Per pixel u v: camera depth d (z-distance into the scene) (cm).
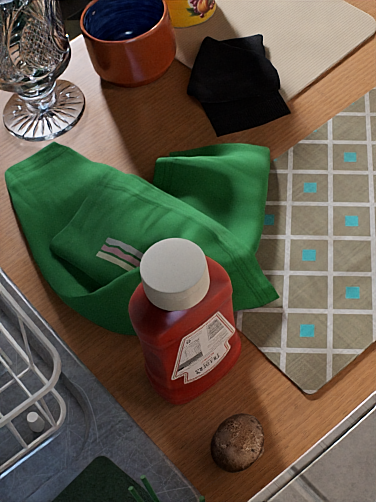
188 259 62.8
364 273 79.8
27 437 74.6
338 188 85.7
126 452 72.0
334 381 74.1
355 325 76.7
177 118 93.7
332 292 79.0
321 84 94.5
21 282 83.5
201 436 72.5
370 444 53.3
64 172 90.5
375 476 52.1
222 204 84.5
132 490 30.8
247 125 91.8
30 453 73.5
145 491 66.5
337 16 100.5
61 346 78.6
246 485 69.5
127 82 95.3
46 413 75.8
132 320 65.3
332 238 82.4
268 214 84.8
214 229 80.5
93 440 72.9
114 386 76.1
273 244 82.7
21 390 77.3
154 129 93.1
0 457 73.7
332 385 73.9
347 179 86.3
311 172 87.2
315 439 71.2
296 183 86.6
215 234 79.9
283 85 94.7
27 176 90.0
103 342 78.7
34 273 83.9
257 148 88.1
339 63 96.2
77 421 75.0
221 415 73.4
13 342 77.3
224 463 68.5
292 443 71.2
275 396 73.9
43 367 78.5
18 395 77.1
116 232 81.5
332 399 73.1
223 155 88.3
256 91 93.0
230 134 91.6
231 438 68.6
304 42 98.4
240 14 102.3
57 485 70.8
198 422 73.3
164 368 68.5
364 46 97.4
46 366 78.5
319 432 71.5
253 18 101.7
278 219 84.3
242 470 68.4
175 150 91.1
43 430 74.8
